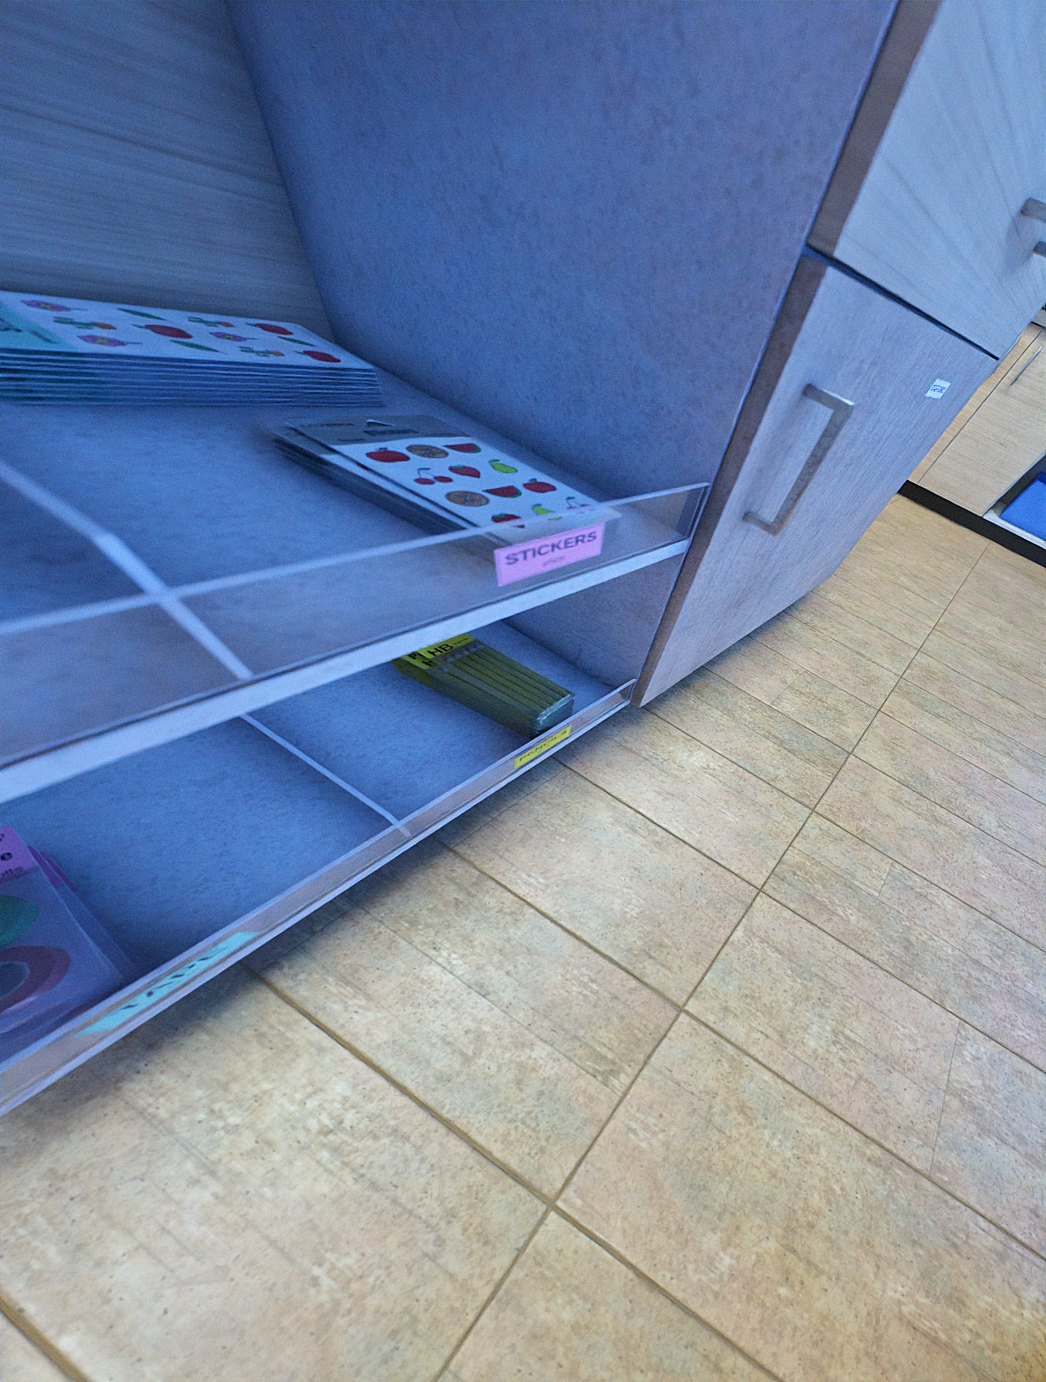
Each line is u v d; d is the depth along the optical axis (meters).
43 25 0.250
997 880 0.743
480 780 0.491
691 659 0.664
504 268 0.310
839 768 0.805
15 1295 0.275
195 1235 0.307
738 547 0.451
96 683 0.167
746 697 0.855
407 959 0.440
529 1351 0.317
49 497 0.127
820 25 0.183
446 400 0.419
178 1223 0.308
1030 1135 0.505
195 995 0.381
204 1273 0.299
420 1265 0.327
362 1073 0.381
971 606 1.524
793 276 0.243
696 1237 0.377
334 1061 0.380
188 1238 0.306
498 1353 0.313
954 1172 0.461
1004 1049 0.561
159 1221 0.306
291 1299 0.302
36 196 0.282
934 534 1.956
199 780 0.409
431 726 0.516
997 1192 0.461
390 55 0.259
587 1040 0.441
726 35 0.196
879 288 0.318
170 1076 0.349
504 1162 0.372
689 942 0.531
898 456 0.687
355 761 0.463
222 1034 0.371
